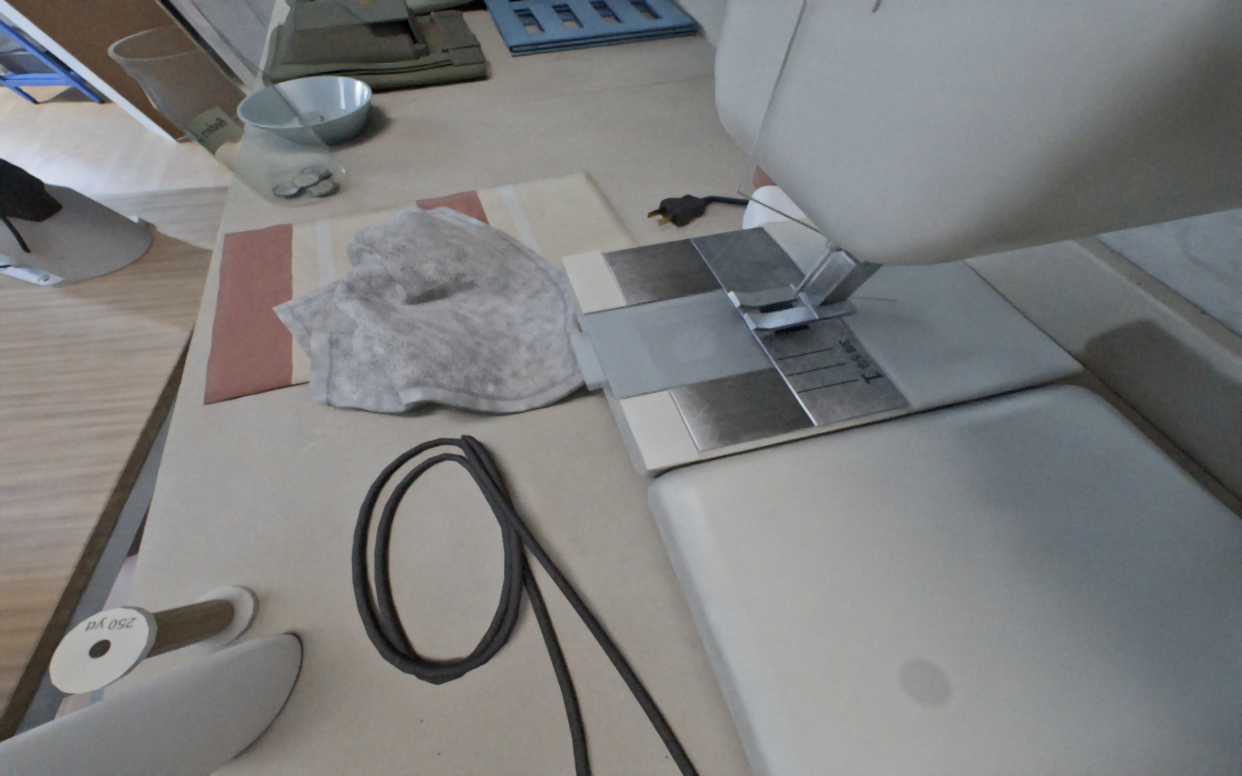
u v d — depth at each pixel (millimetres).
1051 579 105
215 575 180
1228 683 93
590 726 151
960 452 123
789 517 114
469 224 288
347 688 158
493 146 357
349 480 201
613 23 493
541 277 259
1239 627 98
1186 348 186
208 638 160
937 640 98
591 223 296
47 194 472
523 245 279
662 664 160
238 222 309
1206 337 180
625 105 389
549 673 159
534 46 444
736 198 301
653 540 184
